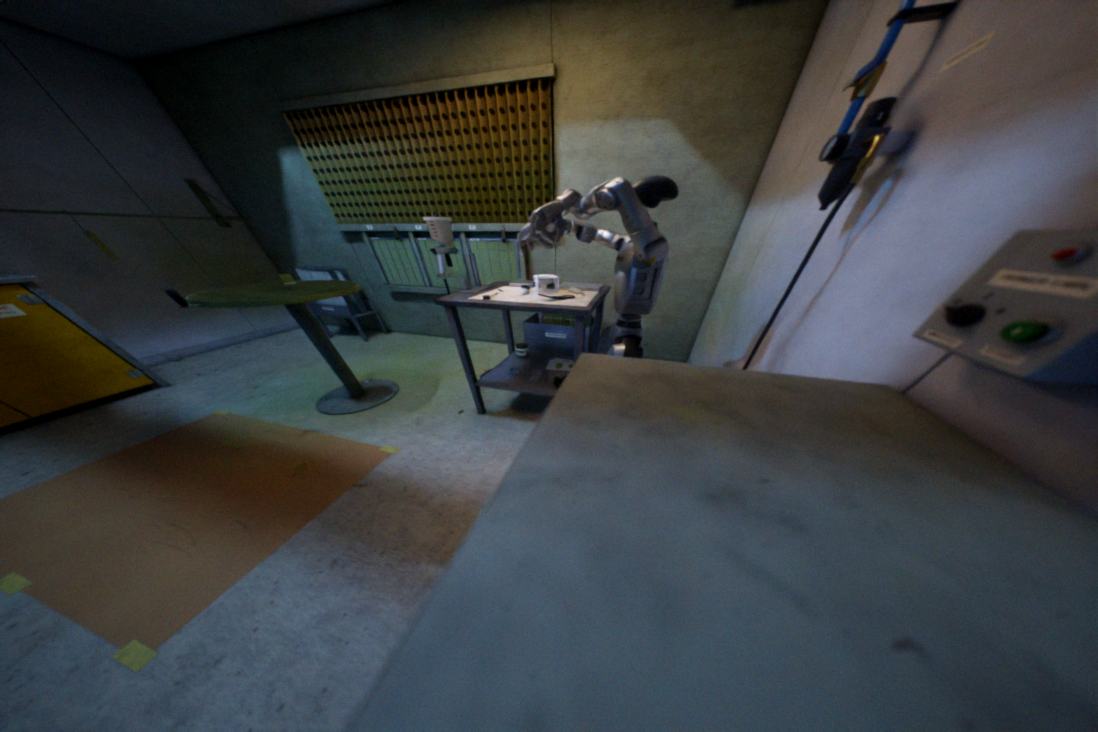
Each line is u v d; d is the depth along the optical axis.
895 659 0.162
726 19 1.090
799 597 0.190
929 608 0.185
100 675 0.621
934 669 0.159
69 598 0.750
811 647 0.167
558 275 1.965
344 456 1.235
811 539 0.226
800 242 0.859
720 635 0.171
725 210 1.484
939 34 0.520
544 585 0.195
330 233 2.222
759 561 0.211
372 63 1.456
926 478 0.284
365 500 1.033
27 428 1.398
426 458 1.228
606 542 0.223
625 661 0.161
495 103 1.450
